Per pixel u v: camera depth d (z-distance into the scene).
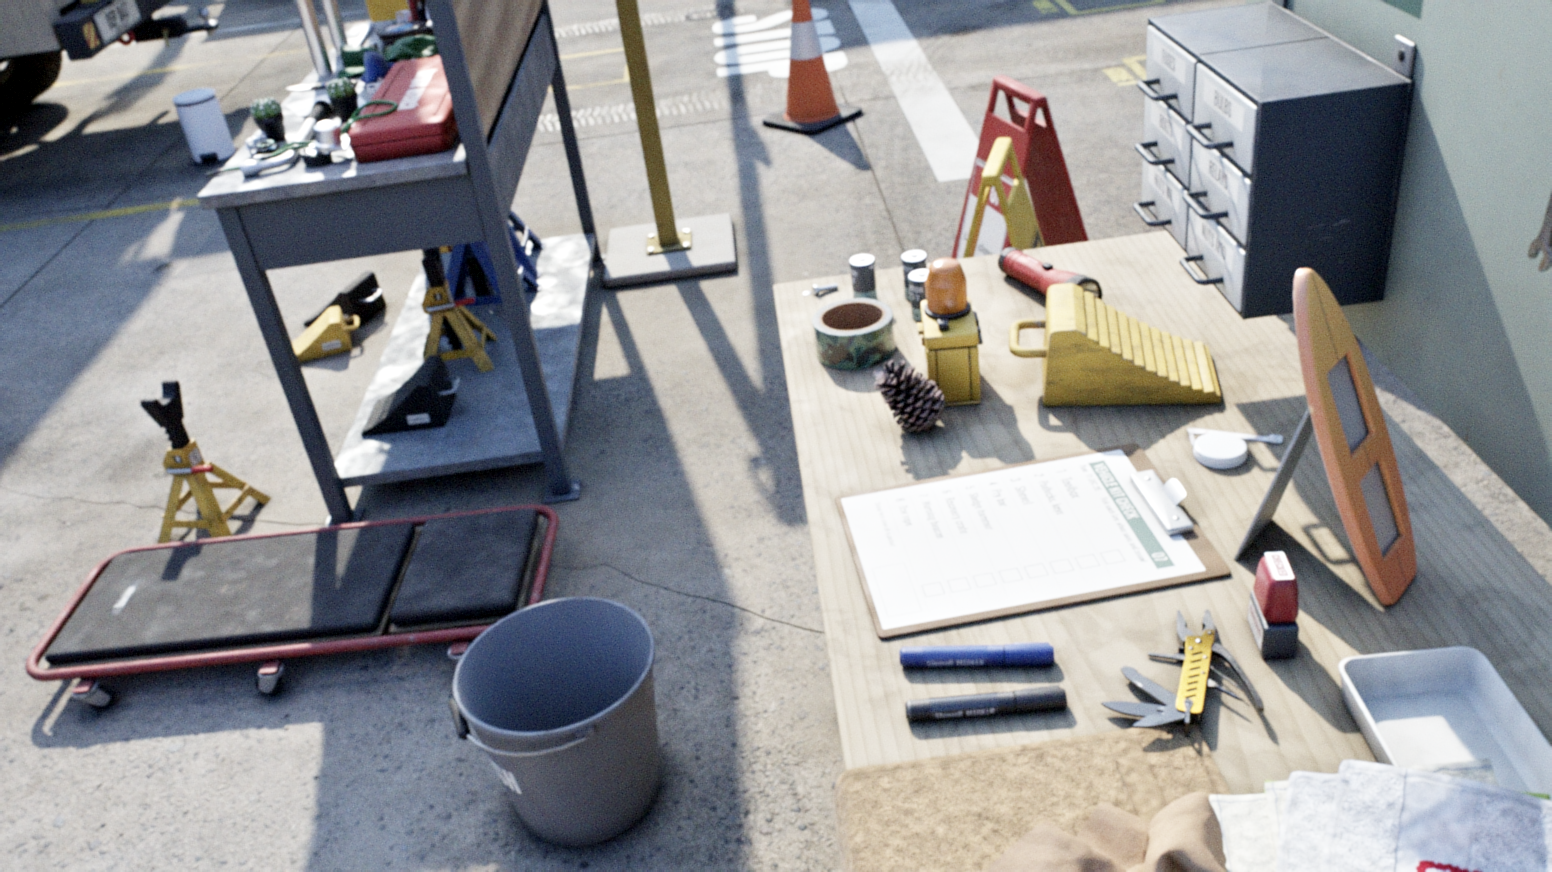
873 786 0.972
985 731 1.014
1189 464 1.293
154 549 2.712
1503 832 0.826
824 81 4.814
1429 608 1.073
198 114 5.274
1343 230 1.164
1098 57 5.184
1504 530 2.375
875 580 1.186
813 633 2.358
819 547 1.247
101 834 2.136
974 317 1.427
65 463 3.266
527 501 2.856
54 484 3.179
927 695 1.056
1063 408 1.412
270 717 2.337
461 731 1.881
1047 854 0.854
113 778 2.248
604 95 5.564
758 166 4.555
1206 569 1.144
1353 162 1.130
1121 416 1.384
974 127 4.637
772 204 4.223
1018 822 0.927
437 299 3.157
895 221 3.977
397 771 2.180
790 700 2.214
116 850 2.101
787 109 4.892
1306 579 1.123
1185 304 1.586
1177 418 1.368
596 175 4.678
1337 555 1.145
